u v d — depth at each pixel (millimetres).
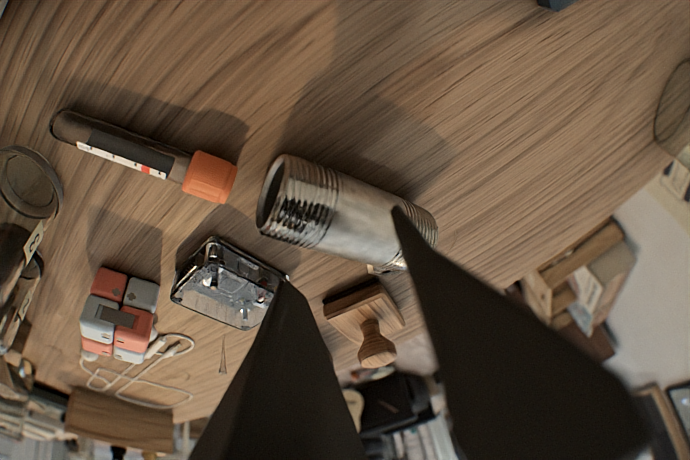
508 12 84
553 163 142
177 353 224
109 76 82
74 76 77
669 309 558
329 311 185
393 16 85
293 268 169
